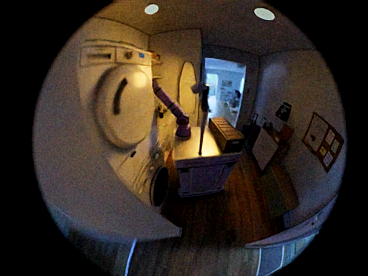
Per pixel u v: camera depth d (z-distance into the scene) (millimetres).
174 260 530
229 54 1863
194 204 1268
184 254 622
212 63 4341
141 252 546
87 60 120
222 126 978
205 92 538
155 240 758
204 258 561
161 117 1618
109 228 60
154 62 1337
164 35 1104
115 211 83
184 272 362
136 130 519
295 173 870
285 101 1176
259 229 765
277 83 1302
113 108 348
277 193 927
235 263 399
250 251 501
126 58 321
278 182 976
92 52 118
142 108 544
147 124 641
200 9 396
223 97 7297
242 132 3029
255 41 932
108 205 74
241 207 1156
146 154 750
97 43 108
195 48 1266
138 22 521
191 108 1956
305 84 536
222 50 1830
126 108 403
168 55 1395
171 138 2078
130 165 543
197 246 726
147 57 492
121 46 242
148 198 776
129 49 311
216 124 1034
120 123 381
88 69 150
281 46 580
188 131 990
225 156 851
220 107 5695
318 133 450
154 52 1169
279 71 1104
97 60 166
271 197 1033
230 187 1489
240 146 844
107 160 84
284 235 286
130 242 632
